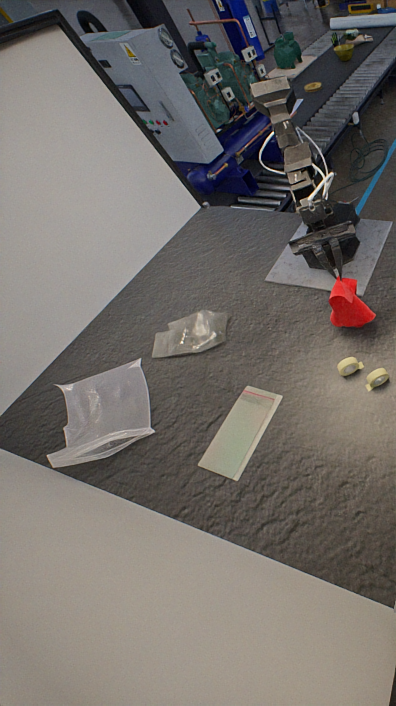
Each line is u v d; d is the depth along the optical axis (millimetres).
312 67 4054
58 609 266
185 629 290
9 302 748
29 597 270
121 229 956
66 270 844
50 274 813
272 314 859
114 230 938
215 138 2152
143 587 337
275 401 702
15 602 260
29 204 751
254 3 7630
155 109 1884
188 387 756
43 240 787
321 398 700
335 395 701
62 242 825
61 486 584
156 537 482
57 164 787
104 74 835
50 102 754
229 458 635
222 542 548
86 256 882
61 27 745
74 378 810
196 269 1005
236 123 2409
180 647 266
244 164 2735
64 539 389
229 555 499
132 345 852
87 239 877
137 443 688
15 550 334
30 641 226
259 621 340
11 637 225
